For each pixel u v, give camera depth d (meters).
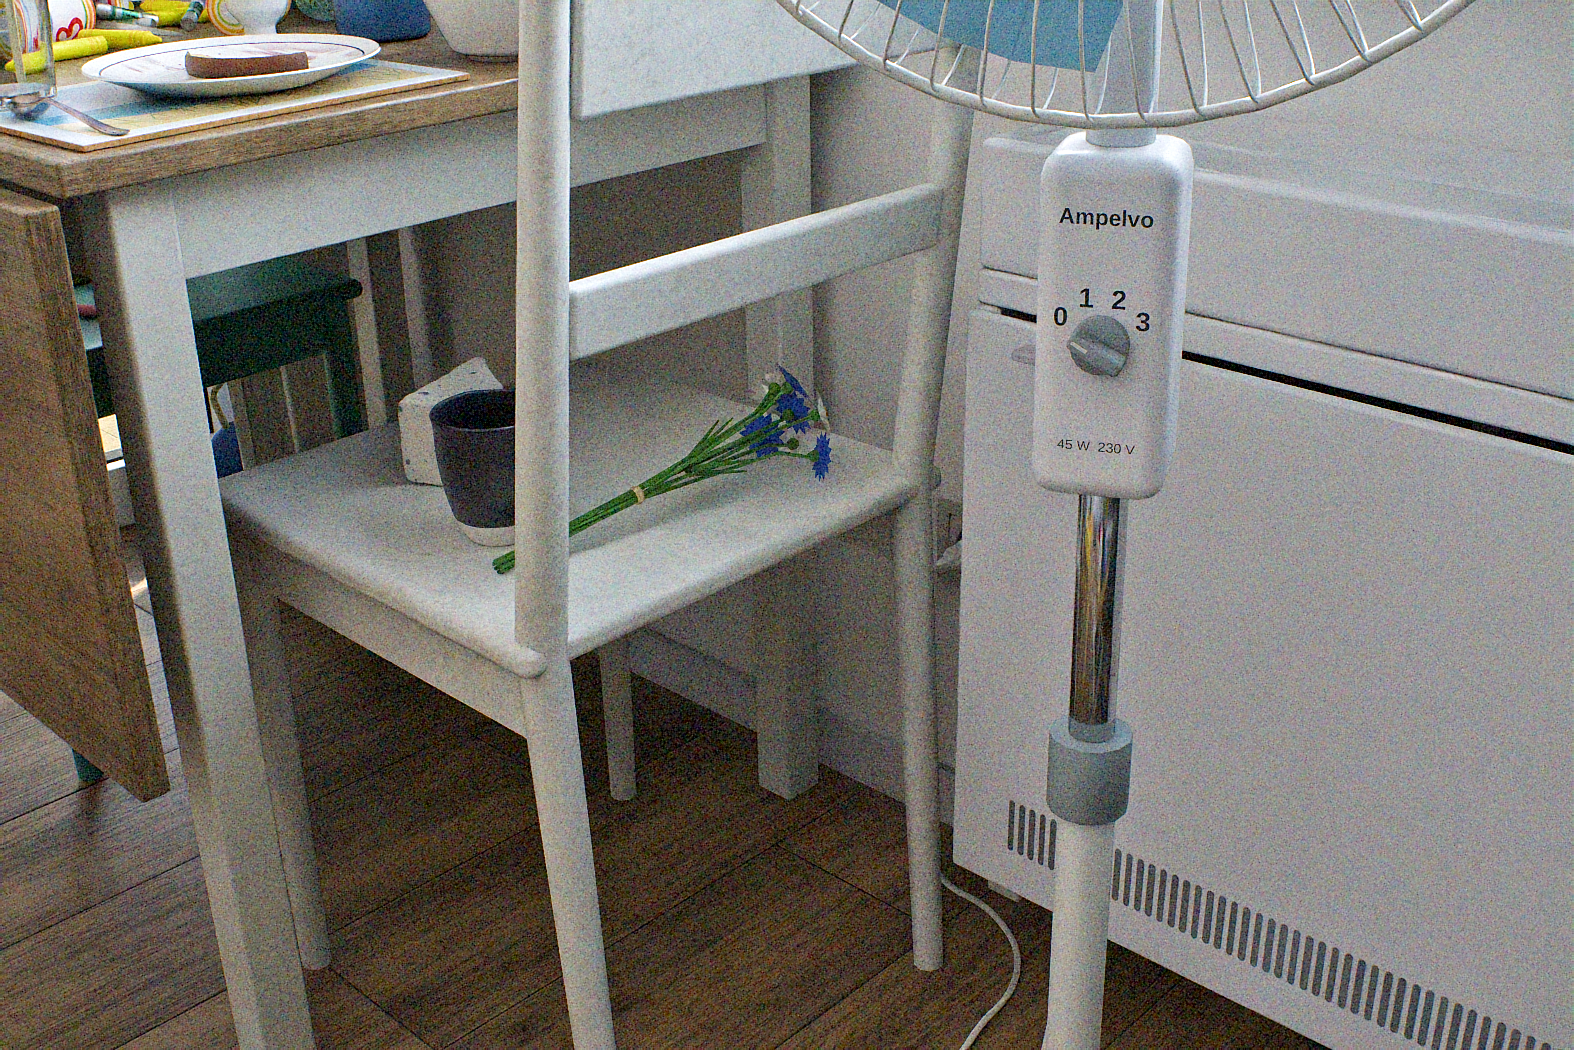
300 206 1.131
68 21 1.370
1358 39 1.141
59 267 0.980
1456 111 1.110
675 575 1.141
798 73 1.019
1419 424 0.972
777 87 1.413
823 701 1.747
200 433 1.111
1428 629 1.008
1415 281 0.959
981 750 1.304
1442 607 0.997
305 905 1.443
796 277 1.094
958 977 1.450
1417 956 1.085
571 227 1.790
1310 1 1.156
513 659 1.050
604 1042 1.170
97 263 1.056
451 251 1.955
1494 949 1.043
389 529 1.217
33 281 0.976
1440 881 1.056
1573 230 0.906
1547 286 0.907
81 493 1.029
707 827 1.662
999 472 1.204
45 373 1.006
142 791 1.118
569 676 1.075
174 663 1.169
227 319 1.707
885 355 1.536
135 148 0.996
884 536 1.331
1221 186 1.026
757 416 1.250
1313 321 1.011
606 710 1.669
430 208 1.207
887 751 1.684
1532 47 1.063
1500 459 0.944
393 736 1.828
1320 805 1.102
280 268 1.860
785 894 1.562
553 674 1.060
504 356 1.947
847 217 1.109
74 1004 1.431
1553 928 1.010
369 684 1.932
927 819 1.401
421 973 1.466
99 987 1.452
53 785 1.746
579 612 1.094
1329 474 1.022
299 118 1.069
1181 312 0.798
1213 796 1.161
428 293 2.015
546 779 1.087
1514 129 1.087
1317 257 0.996
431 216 1.210
